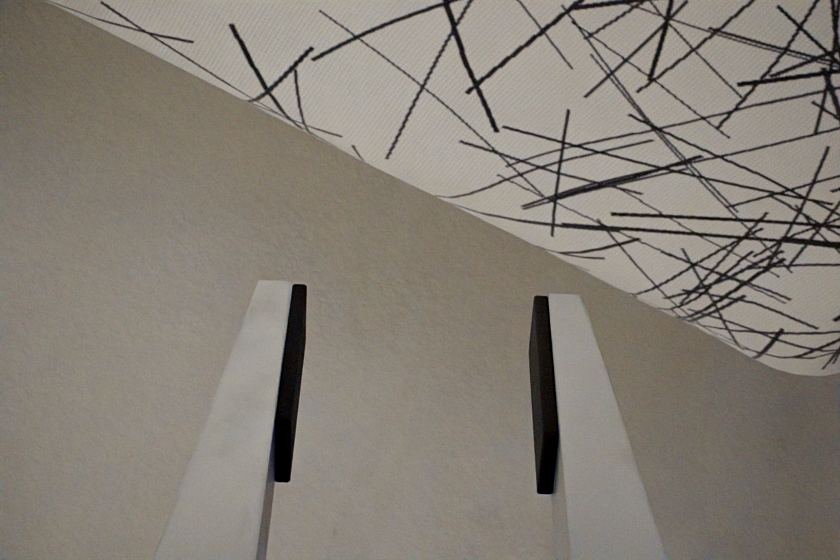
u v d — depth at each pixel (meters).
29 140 0.639
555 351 0.251
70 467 0.594
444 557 0.641
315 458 0.635
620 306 0.725
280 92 0.584
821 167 0.560
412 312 0.679
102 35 0.672
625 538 0.219
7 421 0.591
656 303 0.634
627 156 0.576
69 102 0.653
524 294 0.706
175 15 0.568
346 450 0.642
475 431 0.669
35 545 0.577
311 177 0.686
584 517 0.222
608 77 0.550
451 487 0.654
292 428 0.242
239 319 0.645
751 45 0.526
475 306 0.693
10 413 0.592
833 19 0.510
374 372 0.661
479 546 0.649
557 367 0.248
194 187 0.661
